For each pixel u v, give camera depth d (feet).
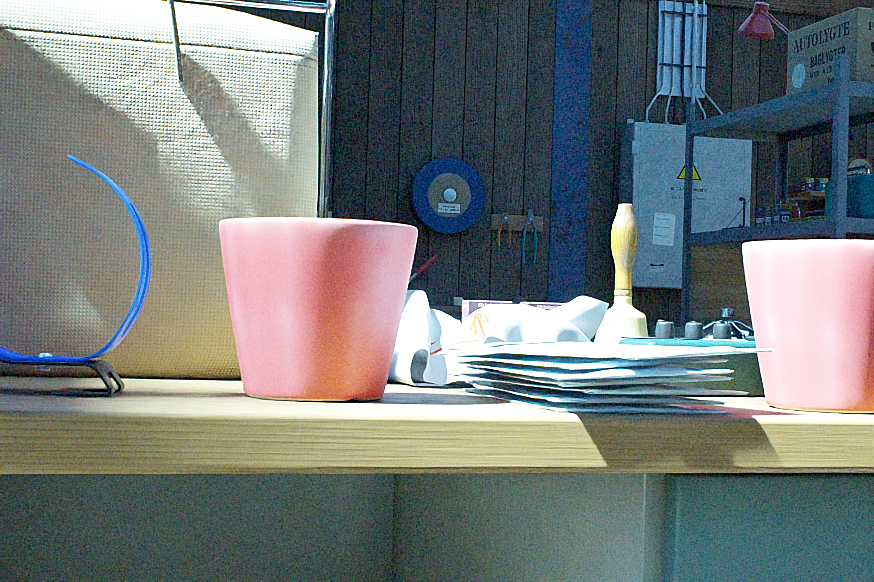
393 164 19.840
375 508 4.182
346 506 4.158
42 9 2.832
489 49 20.250
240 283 2.337
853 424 2.357
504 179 20.290
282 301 2.293
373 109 19.770
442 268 20.017
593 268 20.652
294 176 2.974
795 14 21.620
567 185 20.537
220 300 2.910
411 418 2.148
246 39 2.961
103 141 2.845
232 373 2.937
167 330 2.880
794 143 21.586
